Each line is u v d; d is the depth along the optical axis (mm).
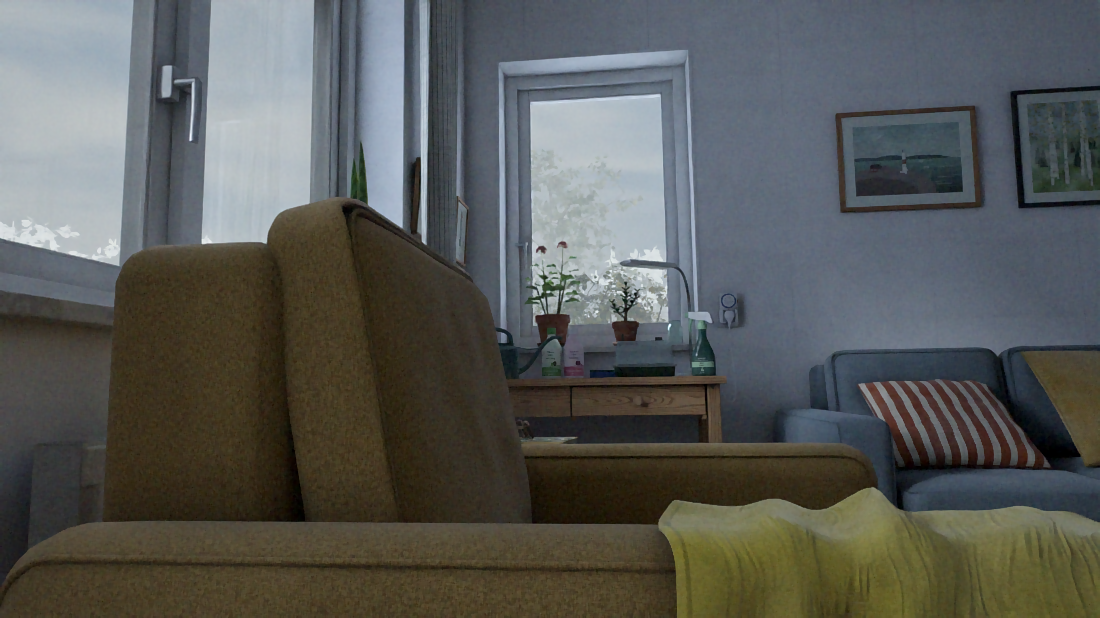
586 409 2434
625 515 1076
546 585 430
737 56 2957
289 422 586
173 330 570
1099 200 2711
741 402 2803
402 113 2195
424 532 473
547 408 2452
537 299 2993
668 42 2999
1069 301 2701
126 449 564
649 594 420
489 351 953
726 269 2867
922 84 2855
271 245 599
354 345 578
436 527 483
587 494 1085
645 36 3013
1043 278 2721
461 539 461
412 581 440
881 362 2489
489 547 452
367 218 660
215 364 563
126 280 581
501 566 439
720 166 2915
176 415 562
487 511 702
